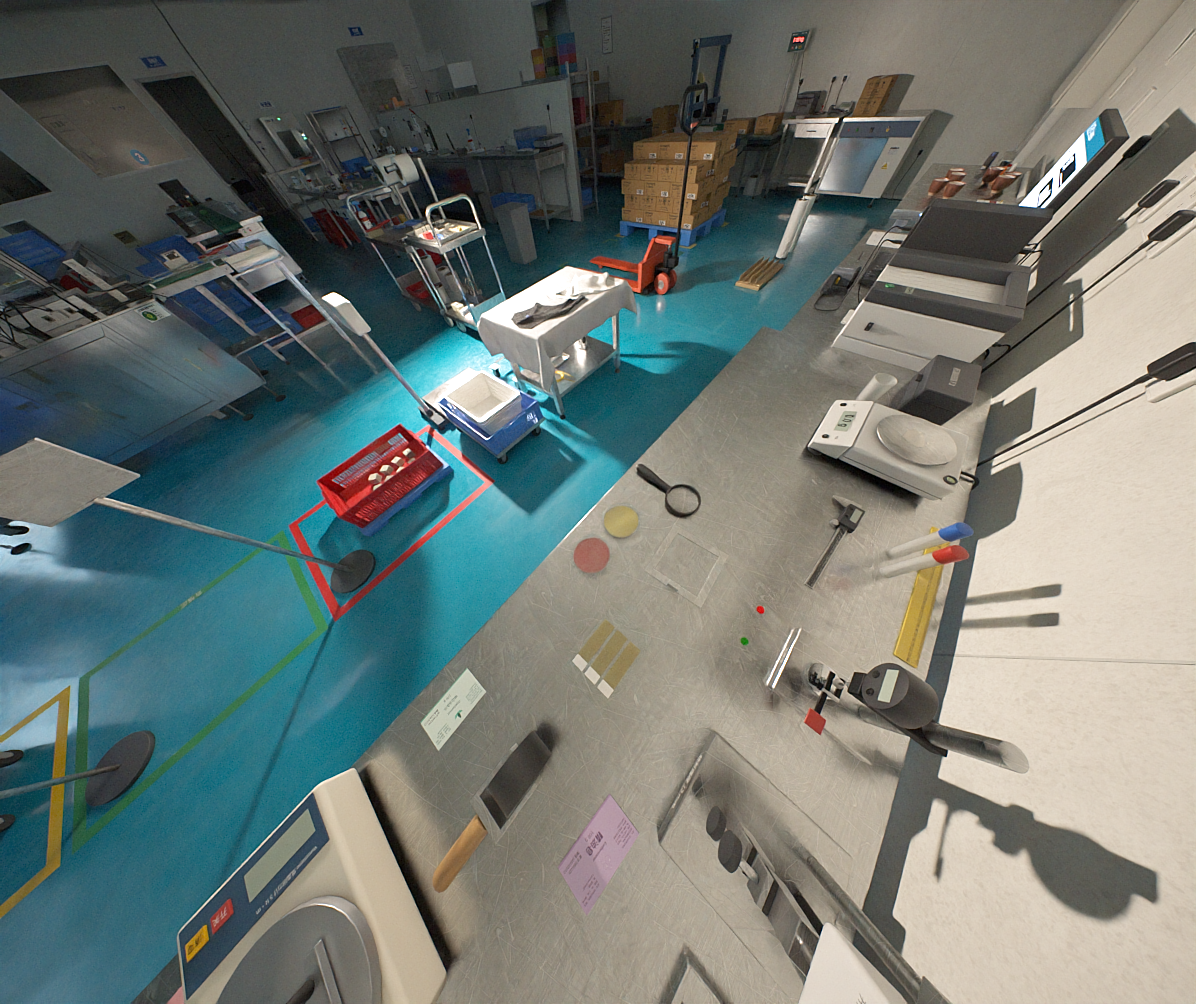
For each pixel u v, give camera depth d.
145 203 4.775
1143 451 0.356
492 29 5.086
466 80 5.810
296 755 1.072
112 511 1.920
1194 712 0.218
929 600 0.455
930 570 0.478
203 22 4.327
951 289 0.737
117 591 1.558
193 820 0.994
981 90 2.767
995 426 0.643
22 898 0.919
